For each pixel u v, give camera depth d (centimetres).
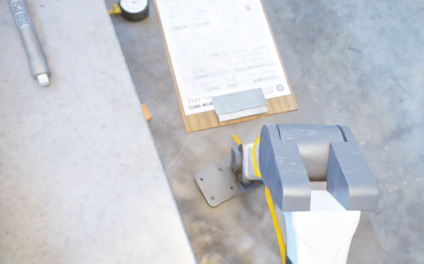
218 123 87.4
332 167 44.6
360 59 199.6
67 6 44.5
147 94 87.4
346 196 40.9
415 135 191.5
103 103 41.9
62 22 43.9
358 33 204.0
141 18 91.6
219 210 82.3
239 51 93.1
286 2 203.4
